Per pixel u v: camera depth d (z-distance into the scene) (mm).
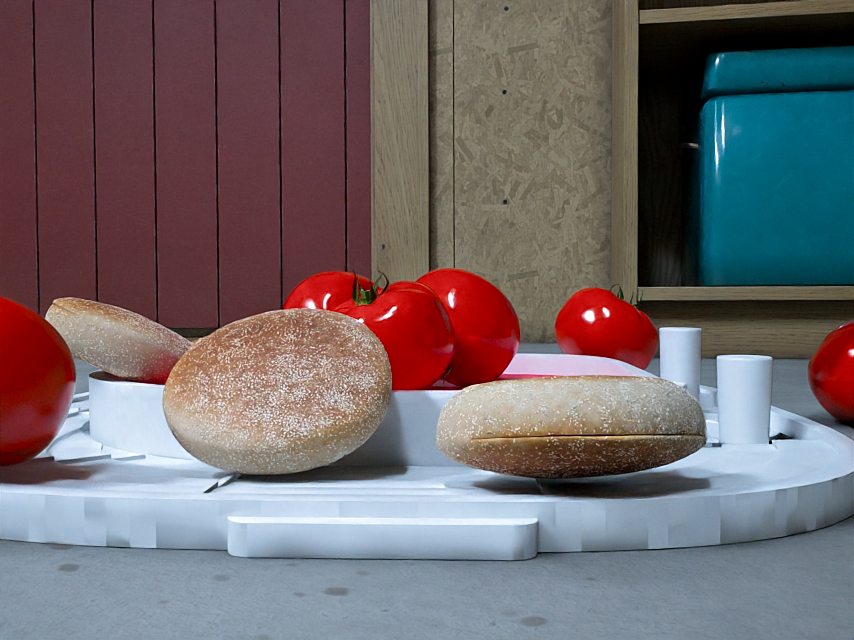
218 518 304
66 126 1919
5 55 1939
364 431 362
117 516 307
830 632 229
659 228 1529
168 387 381
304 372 369
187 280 1880
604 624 235
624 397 295
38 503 313
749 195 1188
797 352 1172
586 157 1558
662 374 608
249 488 334
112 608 248
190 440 356
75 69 1910
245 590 263
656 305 1203
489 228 1592
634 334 678
